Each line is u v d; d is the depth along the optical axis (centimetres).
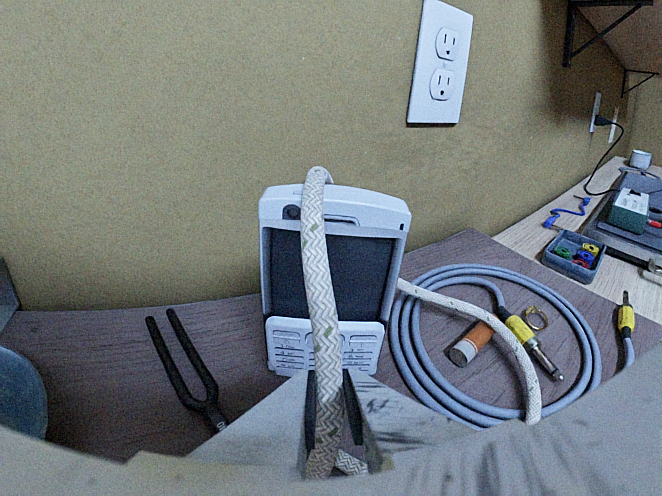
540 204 49.6
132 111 12.3
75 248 10.1
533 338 13.8
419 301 18.5
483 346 14.0
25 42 8.1
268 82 17.0
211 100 15.0
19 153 8.2
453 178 29.7
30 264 8.2
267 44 16.6
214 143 15.4
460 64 26.7
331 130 20.1
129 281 12.2
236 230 16.6
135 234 12.6
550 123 45.1
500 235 37.7
